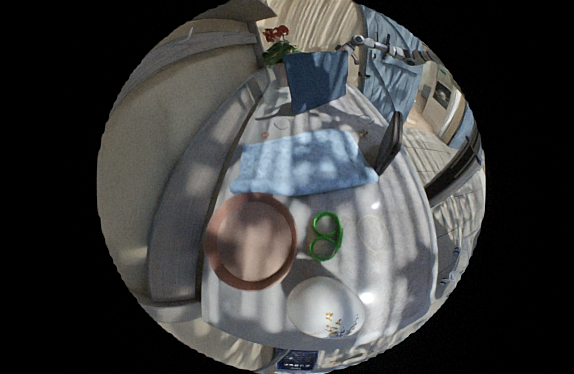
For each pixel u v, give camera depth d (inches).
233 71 13.37
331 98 14.86
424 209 6.61
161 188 6.22
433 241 5.19
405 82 27.02
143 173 4.73
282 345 3.67
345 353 12.14
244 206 9.06
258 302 5.67
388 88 31.76
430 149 46.54
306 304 3.42
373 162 9.39
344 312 2.97
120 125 2.16
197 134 8.50
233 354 4.84
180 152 7.90
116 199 2.49
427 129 54.96
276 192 8.21
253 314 5.20
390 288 4.65
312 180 8.37
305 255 6.98
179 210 6.70
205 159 9.48
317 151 9.99
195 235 7.81
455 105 21.95
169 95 5.58
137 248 3.39
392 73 26.24
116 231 2.01
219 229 8.36
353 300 3.47
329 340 3.52
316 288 3.98
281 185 8.24
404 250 5.64
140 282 2.30
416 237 5.78
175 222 6.22
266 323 4.80
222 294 6.00
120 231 2.37
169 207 5.90
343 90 15.17
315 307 3.23
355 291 5.19
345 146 9.85
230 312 5.24
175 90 5.97
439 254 22.49
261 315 5.15
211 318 4.79
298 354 15.17
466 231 18.17
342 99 15.66
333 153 9.65
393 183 8.14
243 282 6.10
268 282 5.81
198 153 8.63
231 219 8.66
